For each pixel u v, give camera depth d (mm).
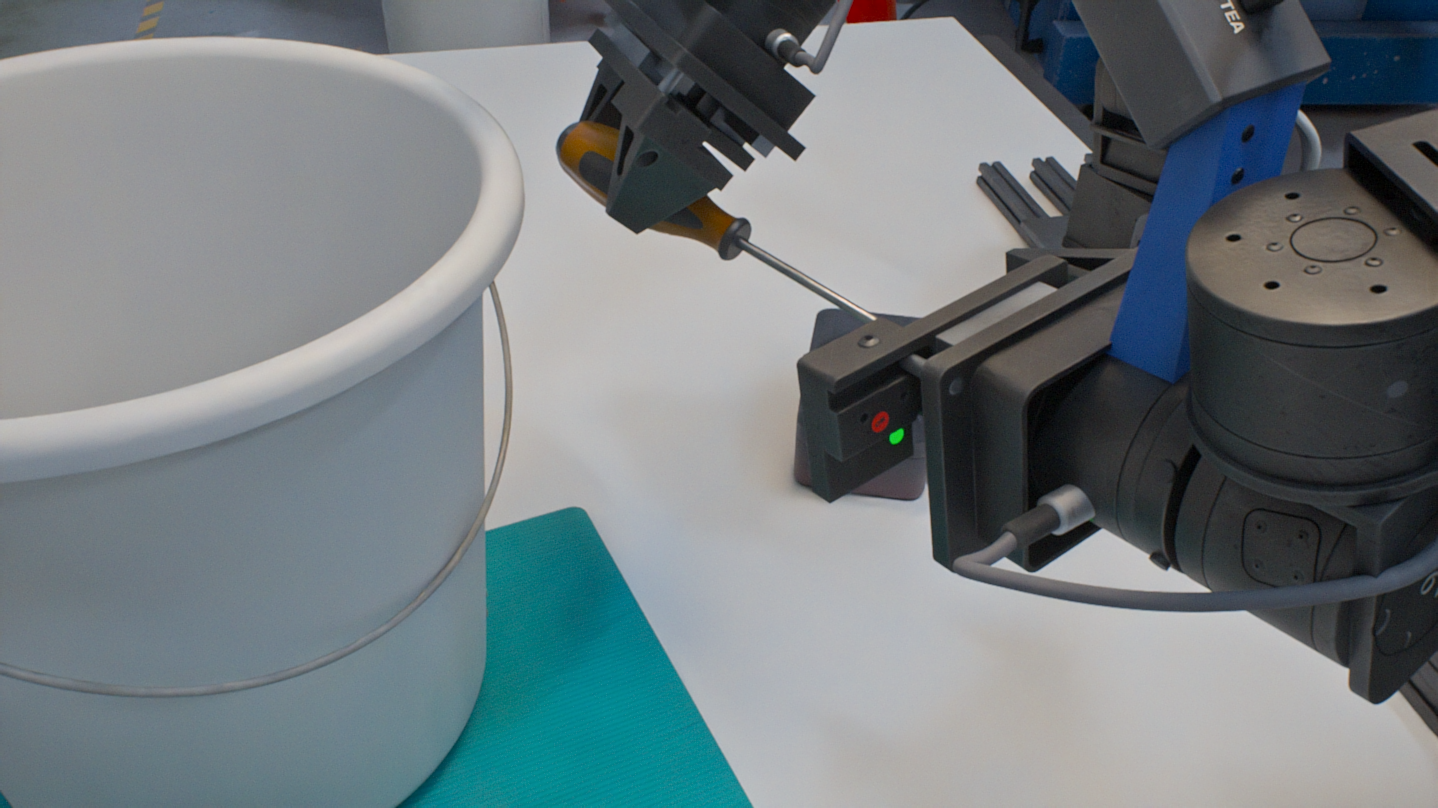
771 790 584
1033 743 608
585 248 977
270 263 618
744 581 692
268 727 472
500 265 438
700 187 486
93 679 430
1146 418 316
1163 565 321
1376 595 273
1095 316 341
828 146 1128
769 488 755
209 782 480
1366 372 244
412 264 585
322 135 576
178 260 611
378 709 509
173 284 616
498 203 450
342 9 3546
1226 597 280
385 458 438
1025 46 3096
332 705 486
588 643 651
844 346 340
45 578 394
